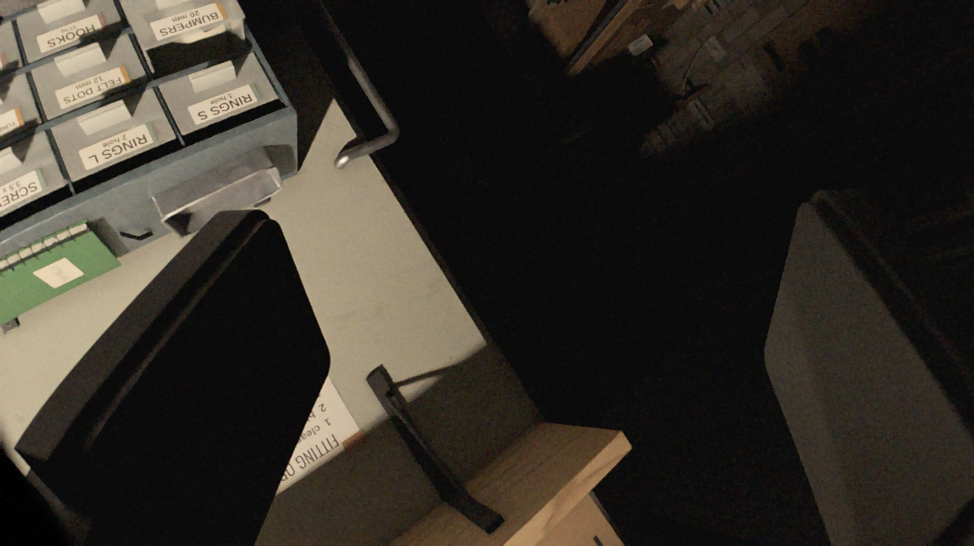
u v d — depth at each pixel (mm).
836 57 2030
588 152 3020
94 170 504
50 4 440
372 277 675
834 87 2091
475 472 639
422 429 633
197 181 511
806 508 1684
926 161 1936
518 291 4734
